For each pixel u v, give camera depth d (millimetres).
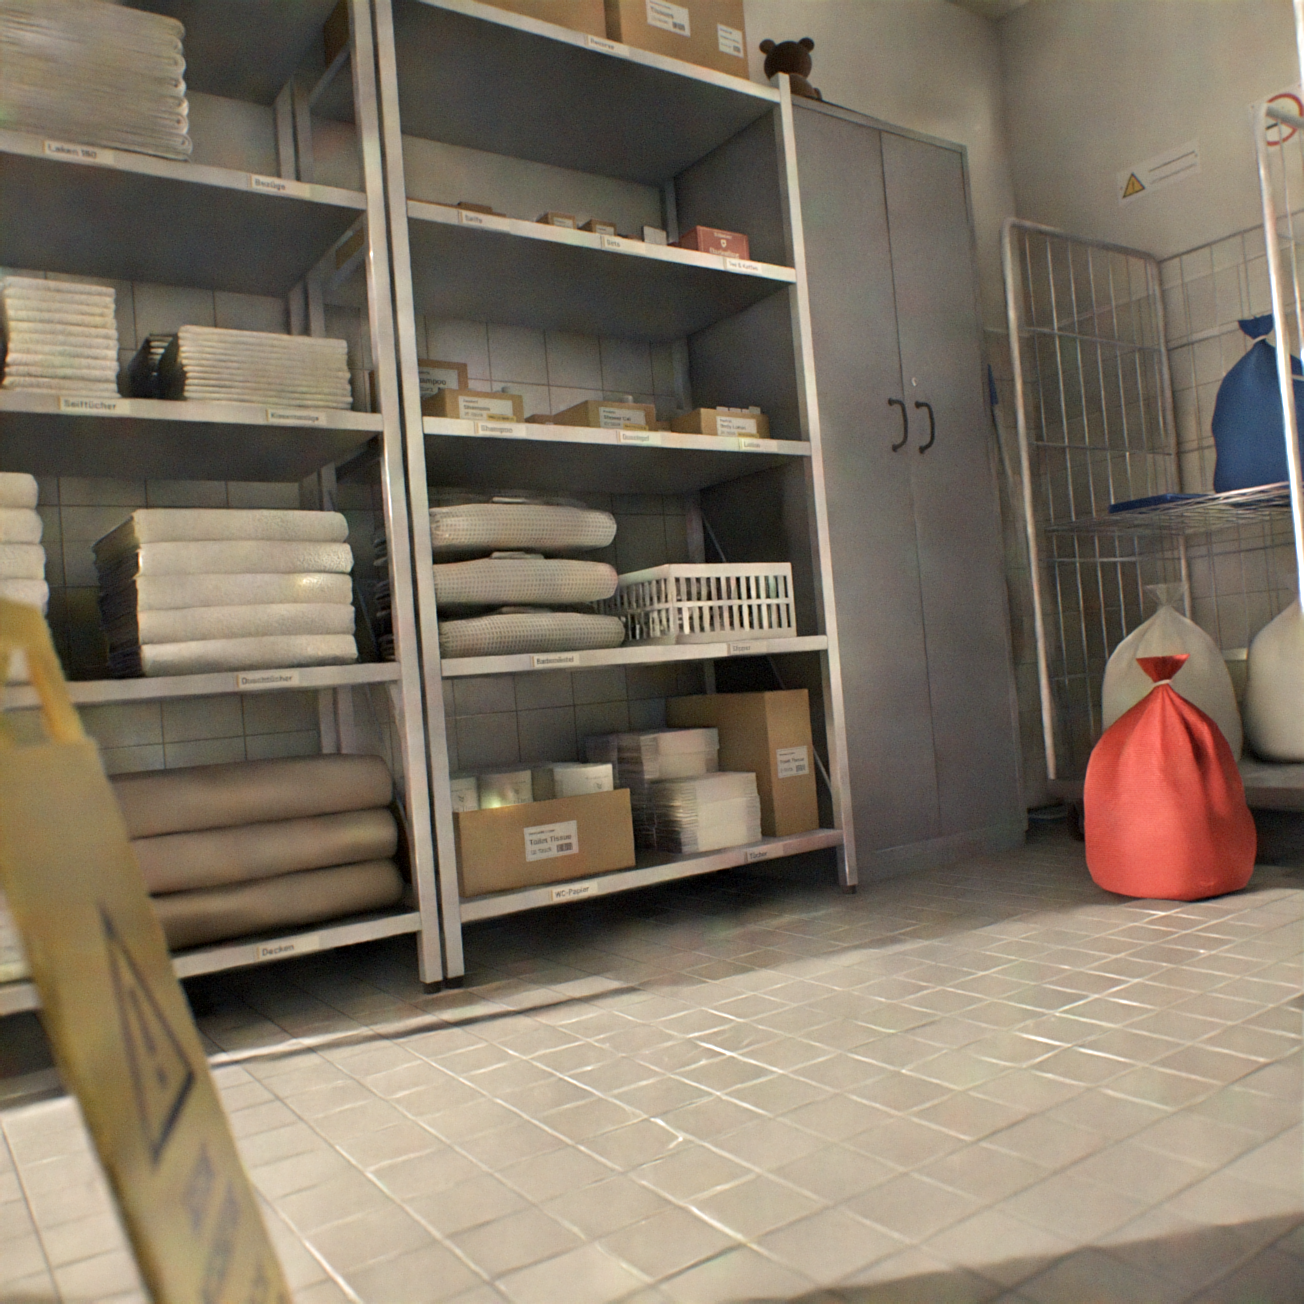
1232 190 3128
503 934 2350
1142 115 3332
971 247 2925
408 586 1943
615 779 2515
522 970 2035
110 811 813
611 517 2263
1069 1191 1041
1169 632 2724
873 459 2674
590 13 2278
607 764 2211
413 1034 1699
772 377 2651
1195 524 3271
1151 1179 1050
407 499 1971
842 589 2591
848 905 2359
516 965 2076
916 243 2808
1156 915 2053
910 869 2667
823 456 2585
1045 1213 1004
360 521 2405
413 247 2124
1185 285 3255
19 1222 1149
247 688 1782
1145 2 3303
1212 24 3145
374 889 1910
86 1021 607
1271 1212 970
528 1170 1185
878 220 2737
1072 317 3564
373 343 1956
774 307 2632
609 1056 1528
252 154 2326
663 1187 1120
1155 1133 1147
